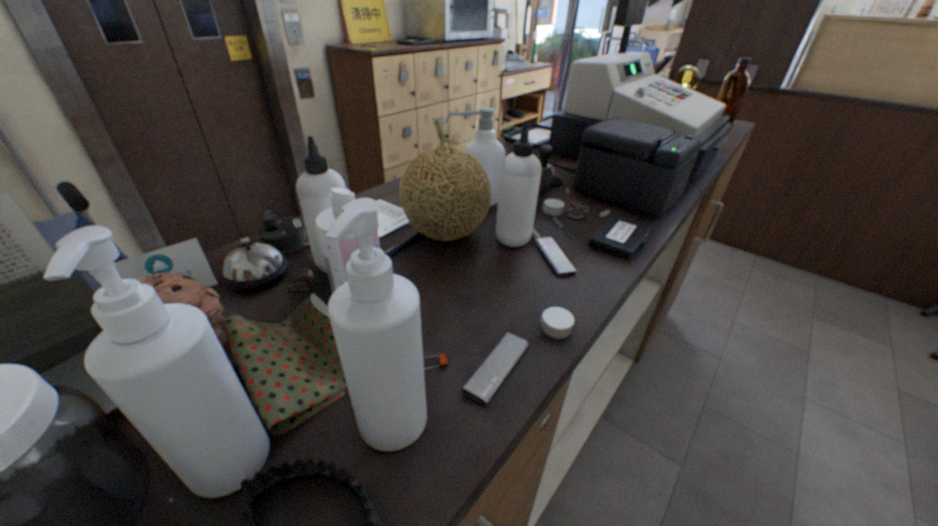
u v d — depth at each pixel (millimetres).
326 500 314
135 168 1733
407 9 2313
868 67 1745
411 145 2323
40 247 358
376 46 2020
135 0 1523
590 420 1278
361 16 2128
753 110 2016
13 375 239
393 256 605
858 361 1634
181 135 1820
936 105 1666
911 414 1425
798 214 2089
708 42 2005
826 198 1983
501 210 600
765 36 1860
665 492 1180
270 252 535
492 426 372
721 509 1143
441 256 609
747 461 1265
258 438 322
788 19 1789
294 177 2272
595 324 491
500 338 467
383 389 292
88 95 1438
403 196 586
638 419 1384
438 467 338
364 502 293
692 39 2043
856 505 1159
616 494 1172
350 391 312
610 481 1203
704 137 829
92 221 823
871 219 1907
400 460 342
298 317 458
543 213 738
